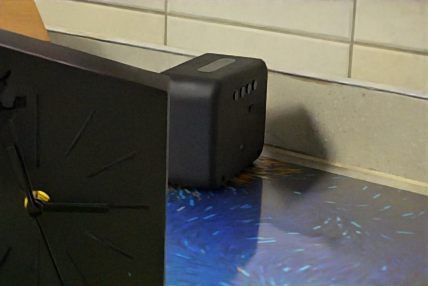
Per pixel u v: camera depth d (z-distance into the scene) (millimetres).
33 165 520
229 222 725
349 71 869
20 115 513
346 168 862
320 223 730
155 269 536
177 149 775
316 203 771
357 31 857
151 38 993
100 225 529
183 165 777
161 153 519
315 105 872
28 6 829
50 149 518
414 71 833
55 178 522
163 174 522
